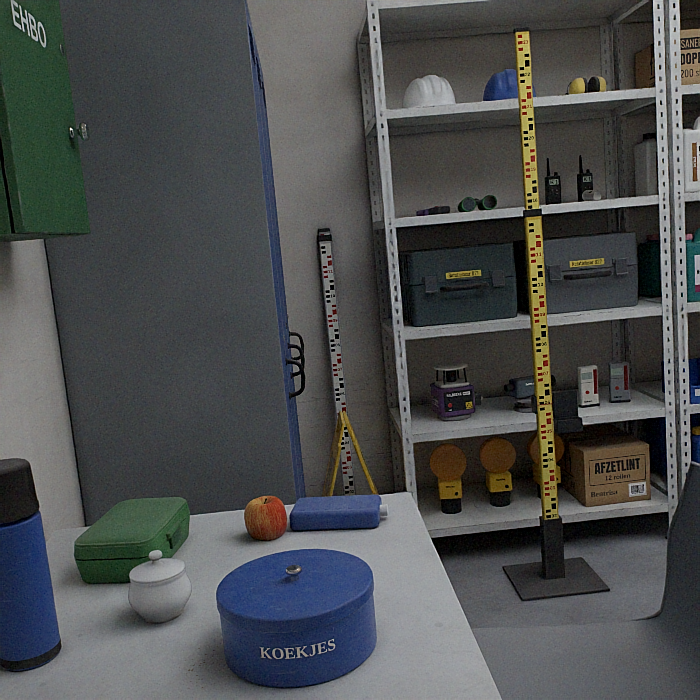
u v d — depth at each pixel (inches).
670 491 114.01
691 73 108.55
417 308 110.84
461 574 110.47
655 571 106.06
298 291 124.88
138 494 68.80
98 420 67.64
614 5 115.05
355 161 122.59
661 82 105.57
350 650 36.04
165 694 35.69
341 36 119.80
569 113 123.38
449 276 110.37
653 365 130.50
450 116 115.13
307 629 34.81
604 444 117.25
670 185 108.71
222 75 64.28
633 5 112.37
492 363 128.64
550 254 110.98
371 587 37.57
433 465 117.71
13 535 37.93
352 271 125.00
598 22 121.69
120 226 65.45
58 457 63.62
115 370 67.13
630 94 105.66
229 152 65.18
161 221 65.62
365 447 129.25
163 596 41.90
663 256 108.99
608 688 52.01
